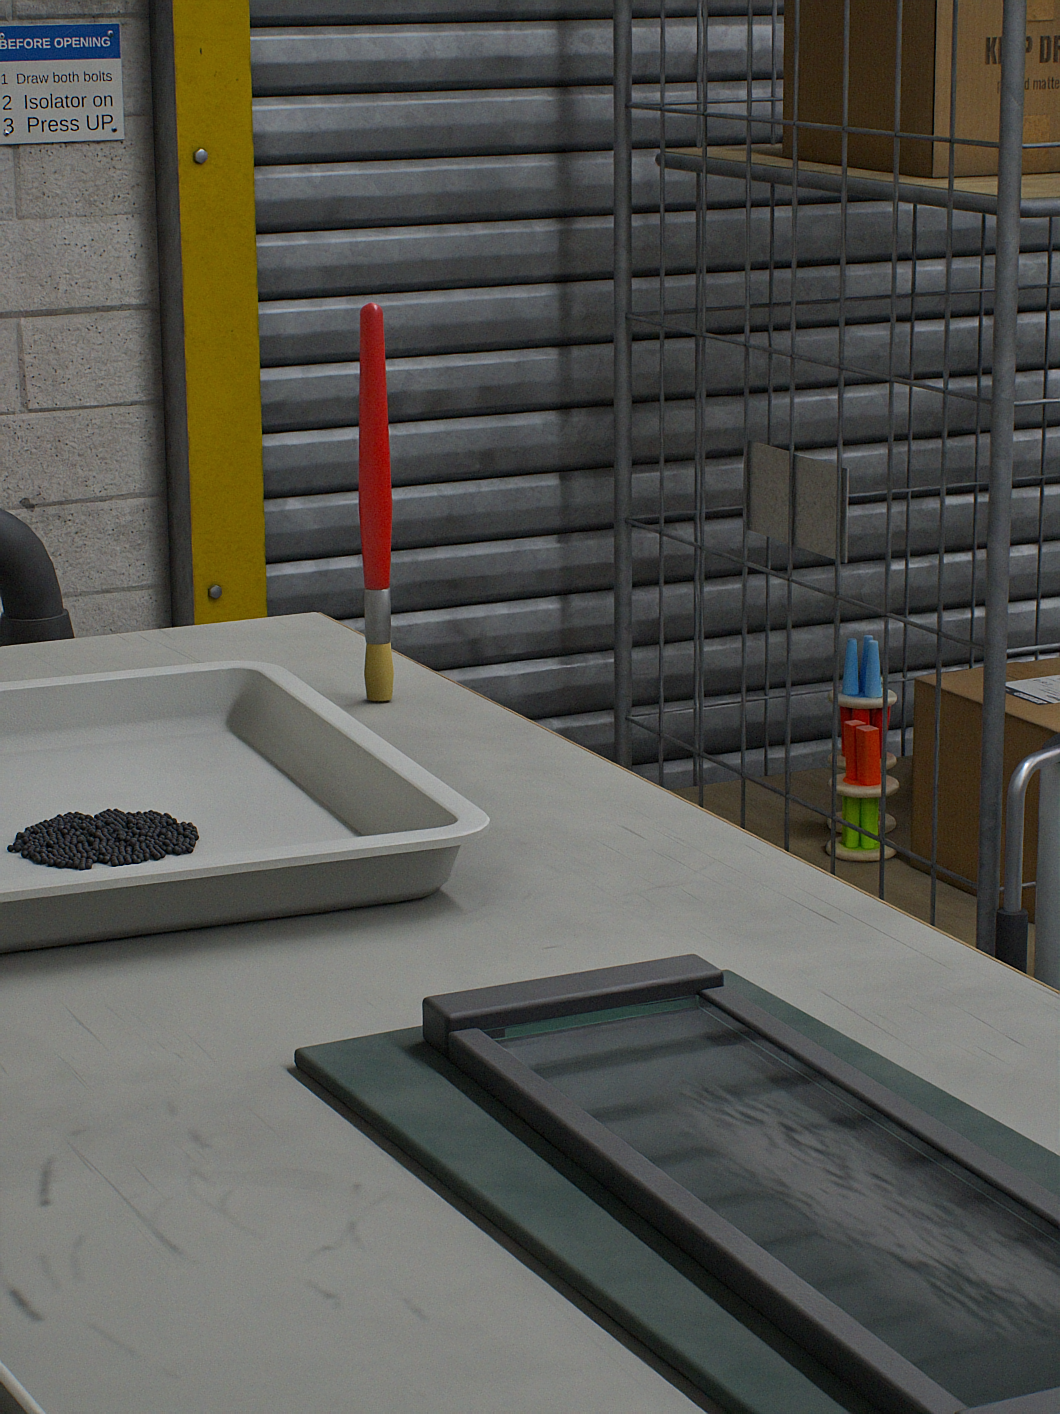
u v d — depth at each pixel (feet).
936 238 12.987
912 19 10.308
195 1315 2.466
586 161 12.208
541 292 12.250
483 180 12.024
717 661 12.970
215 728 4.188
